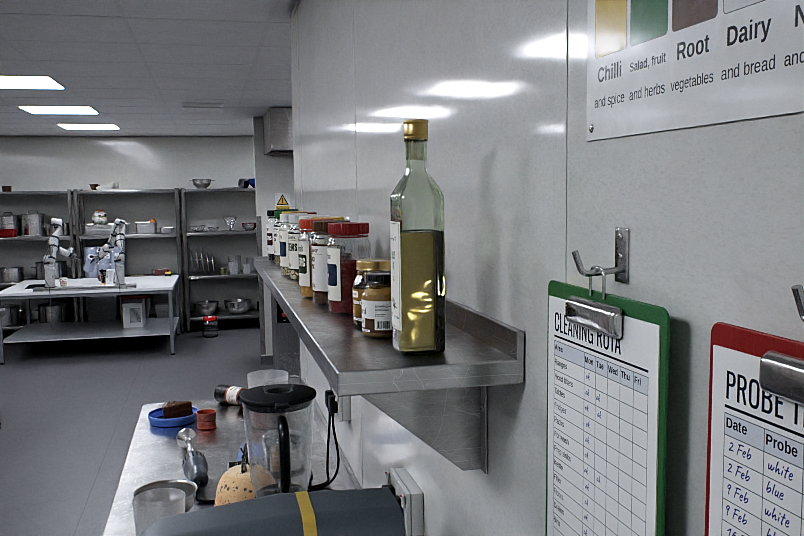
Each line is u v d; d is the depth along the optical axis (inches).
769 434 20.00
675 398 25.85
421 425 43.73
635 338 26.18
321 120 101.80
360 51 75.03
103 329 355.23
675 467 26.01
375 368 36.62
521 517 39.46
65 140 393.72
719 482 22.05
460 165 46.81
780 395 19.01
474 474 46.45
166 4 124.01
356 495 46.86
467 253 46.16
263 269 84.55
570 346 30.96
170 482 84.54
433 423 43.87
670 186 25.67
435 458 54.64
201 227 412.58
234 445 105.04
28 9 126.18
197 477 88.13
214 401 127.38
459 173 47.05
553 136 34.03
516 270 38.87
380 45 66.53
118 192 381.25
